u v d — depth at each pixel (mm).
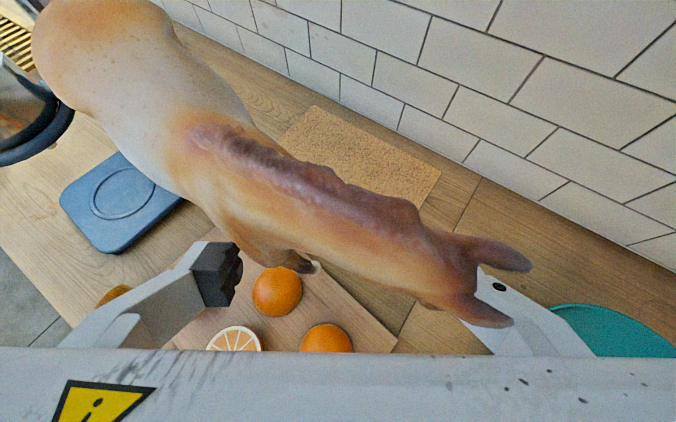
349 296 386
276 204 59
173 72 87
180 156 81
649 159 324
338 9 416
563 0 264
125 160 494
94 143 539
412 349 372
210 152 73
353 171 501
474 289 54
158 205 452
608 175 367
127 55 82
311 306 380
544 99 342
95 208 448
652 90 276
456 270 51
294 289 369
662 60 256
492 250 53
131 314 64
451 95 414
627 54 266
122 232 430
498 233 448
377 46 425
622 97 294
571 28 276
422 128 501
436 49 374
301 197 54
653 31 245
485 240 54
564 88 320
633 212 385
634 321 310
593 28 267
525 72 331
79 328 61
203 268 81
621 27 255
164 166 86
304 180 53
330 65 517
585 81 303
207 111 85
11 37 652
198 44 680
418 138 527
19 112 273
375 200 50
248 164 62
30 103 280
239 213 74
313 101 588
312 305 380
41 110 291
